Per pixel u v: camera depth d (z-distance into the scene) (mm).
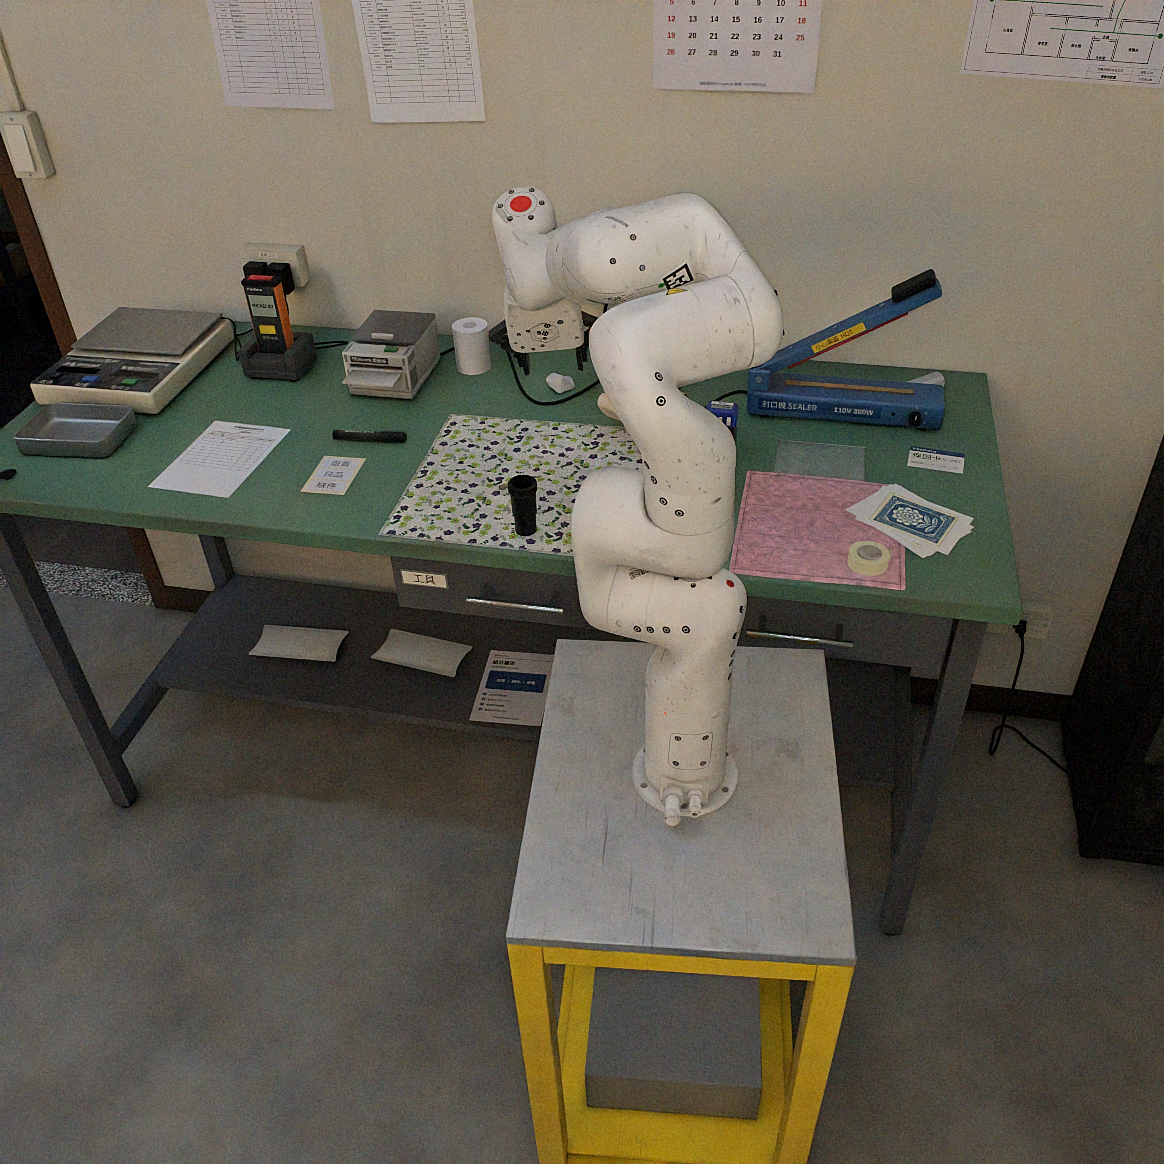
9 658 2664
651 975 1588
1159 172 1644
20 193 2101
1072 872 2070
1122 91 1585
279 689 2276
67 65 1919
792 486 1634
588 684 1408
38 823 2252
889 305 1657
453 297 2051
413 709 2217
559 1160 1468
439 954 1983
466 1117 1745
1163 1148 1660
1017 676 2166
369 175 1931
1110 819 1972
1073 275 1772
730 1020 1527
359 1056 1832
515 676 2279
